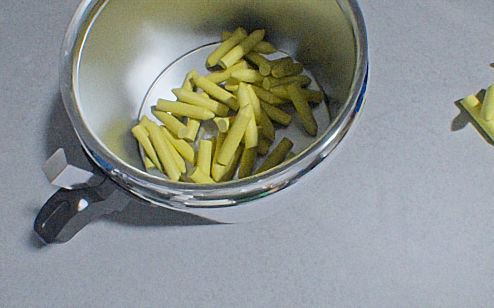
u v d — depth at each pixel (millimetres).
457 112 430
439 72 451
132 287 384
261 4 399
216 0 401
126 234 405
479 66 450
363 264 376
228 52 419
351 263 377
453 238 379
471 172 403
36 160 446
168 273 387
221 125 376
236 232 397
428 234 383
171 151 409
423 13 485
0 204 428
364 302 363
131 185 243
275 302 369
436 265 371
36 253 404
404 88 446
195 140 438
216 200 234
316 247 386
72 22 272
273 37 454
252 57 456
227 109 429
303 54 441
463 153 411
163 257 393
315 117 438
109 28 339
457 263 370
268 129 404
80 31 278
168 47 444
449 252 375
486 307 355
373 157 417
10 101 480
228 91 459
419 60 459
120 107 395
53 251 404
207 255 391
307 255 383
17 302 387
